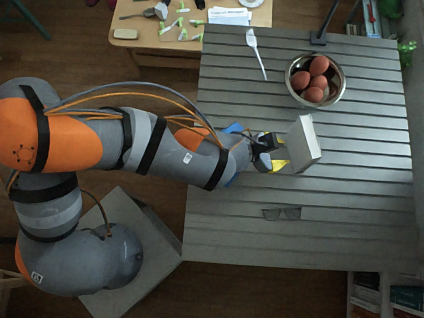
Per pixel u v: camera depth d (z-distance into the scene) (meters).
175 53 1.844
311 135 0.853
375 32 1.667
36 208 0.579
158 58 1.834
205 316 1.588
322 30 1.111
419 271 1.004
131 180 1.781
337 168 1.036
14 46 2.030
